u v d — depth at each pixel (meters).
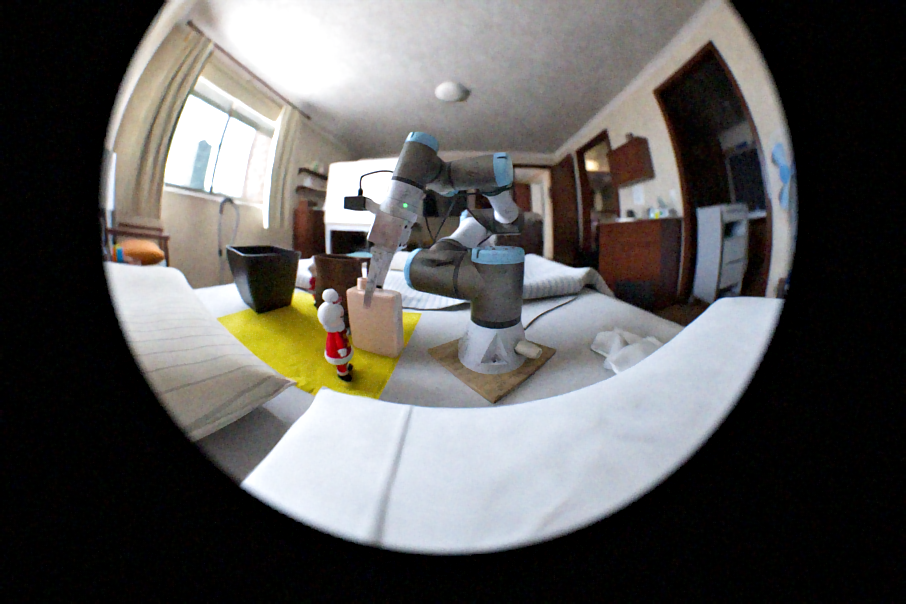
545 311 0.476
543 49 1.298
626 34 0.786
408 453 0.052
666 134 1.058
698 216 0.793
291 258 0.429
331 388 0.176
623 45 0.916
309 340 0.286
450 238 0.412
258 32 0.705
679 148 0.939
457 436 0.069
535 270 0.933
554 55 1.338
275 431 0.058
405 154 0.329
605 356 0.219
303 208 2.194
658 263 0.951
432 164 0.348
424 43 1.350
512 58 1.484
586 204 2.808
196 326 0.076
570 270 0.701
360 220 2.136
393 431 0.072
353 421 0.076
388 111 2.450
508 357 0.244
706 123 1.141
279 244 1.911
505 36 1.229
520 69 1.620
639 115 1.387
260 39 0.788
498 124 2.811
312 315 0.400
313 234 2.161
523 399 0.178
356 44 1.256
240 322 0.238
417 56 1.508
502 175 0.333
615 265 1.520
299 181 2.317
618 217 1.934
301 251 2.136
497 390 0.198
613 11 0.640
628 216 1.636
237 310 0.277
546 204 4.385
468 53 1.473
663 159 1.157
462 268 0.310
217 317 0.202
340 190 2.202
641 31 0.666
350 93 1.959
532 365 0.246
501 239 1.826
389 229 0.308
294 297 0.485
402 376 0.241
